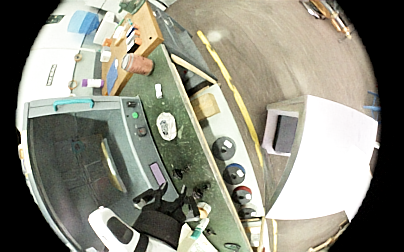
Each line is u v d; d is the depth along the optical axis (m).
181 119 0.321
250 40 0.816
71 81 0.427
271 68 0.778
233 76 0.956
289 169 0.209
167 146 0.362
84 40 0.511
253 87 0.885
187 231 0.341
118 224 0.055
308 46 0.525
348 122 0.091
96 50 0.672
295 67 0.660
